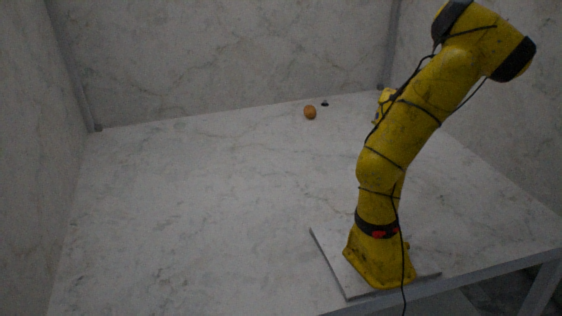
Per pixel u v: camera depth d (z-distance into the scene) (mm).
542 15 1234
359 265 1104
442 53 797
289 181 1486
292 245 1209
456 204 1359
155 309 1027
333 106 2023
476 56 795
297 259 1161
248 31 1822
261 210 1349
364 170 897
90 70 1711
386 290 1059
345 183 1470
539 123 1310
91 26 1623
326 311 1013
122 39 1683
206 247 1208
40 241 1064
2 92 998
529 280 2197
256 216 1323
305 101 2079
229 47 1835
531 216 1302
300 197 1405
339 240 1199
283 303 1035
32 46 1283
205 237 1244
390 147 885
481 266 1129
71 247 1218
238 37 1823
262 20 1814
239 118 1928
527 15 1284
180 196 1421
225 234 1254
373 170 884
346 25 1948
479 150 1597
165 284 1093
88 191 1455
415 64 1911
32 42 1290
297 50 1942
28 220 1013
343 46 2003
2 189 905
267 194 1422
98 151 1691
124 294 1068
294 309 1019
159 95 1857
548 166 1306
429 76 809
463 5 806
